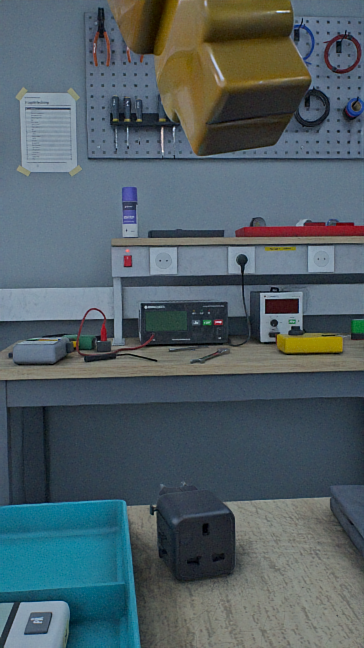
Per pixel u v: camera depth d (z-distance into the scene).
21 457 2.346
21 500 2.356
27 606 0.399
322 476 2.446
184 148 2.304
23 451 2.345
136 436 2.376
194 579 0.482
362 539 0.512
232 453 2.411
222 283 2.366
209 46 0.293
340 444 2.444
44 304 2.262
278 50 0.303
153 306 2.016
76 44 2.267
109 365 1.623
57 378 1.594
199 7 0.289
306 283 2.392
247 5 0.293
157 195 2.325
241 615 0.431
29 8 2.245
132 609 0.383
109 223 2.317
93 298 2.275
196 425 2.393
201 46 0.295
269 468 2.427
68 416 2.350
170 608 0.441
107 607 0.419
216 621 0.424
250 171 2.347
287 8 0.301
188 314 2.029
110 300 2.281
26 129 2.270
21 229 2.293
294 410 2.420
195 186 2.334
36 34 2.253
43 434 2.278
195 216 2.341
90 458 2.367
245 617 0.428
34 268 2.305
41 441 2.277
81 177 2.298
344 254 2.085
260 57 0.298
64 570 0.491
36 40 2.254
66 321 2.327
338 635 0.406
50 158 2.284
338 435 2.441
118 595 0.420
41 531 0.558
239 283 2.371
